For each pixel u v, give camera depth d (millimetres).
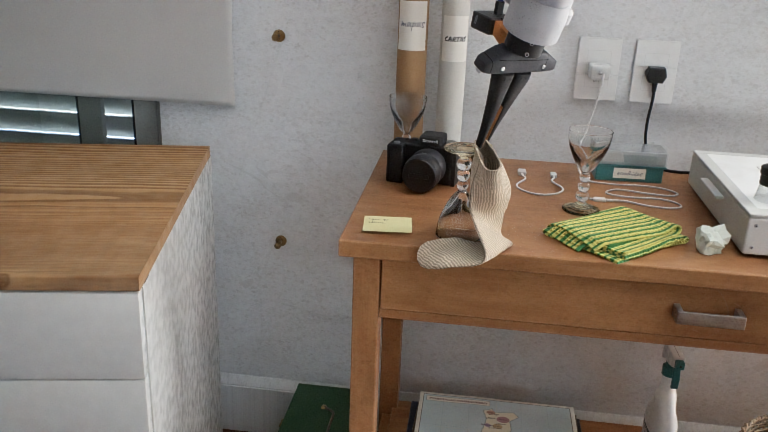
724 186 1261
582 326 1193
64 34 1659
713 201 1312
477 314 1210
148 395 1040
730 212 1222
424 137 1412
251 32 1630
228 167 1741
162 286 1113
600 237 1164
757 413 1771
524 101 1603
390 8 1576
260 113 1688
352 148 1687
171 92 1670
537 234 1220
